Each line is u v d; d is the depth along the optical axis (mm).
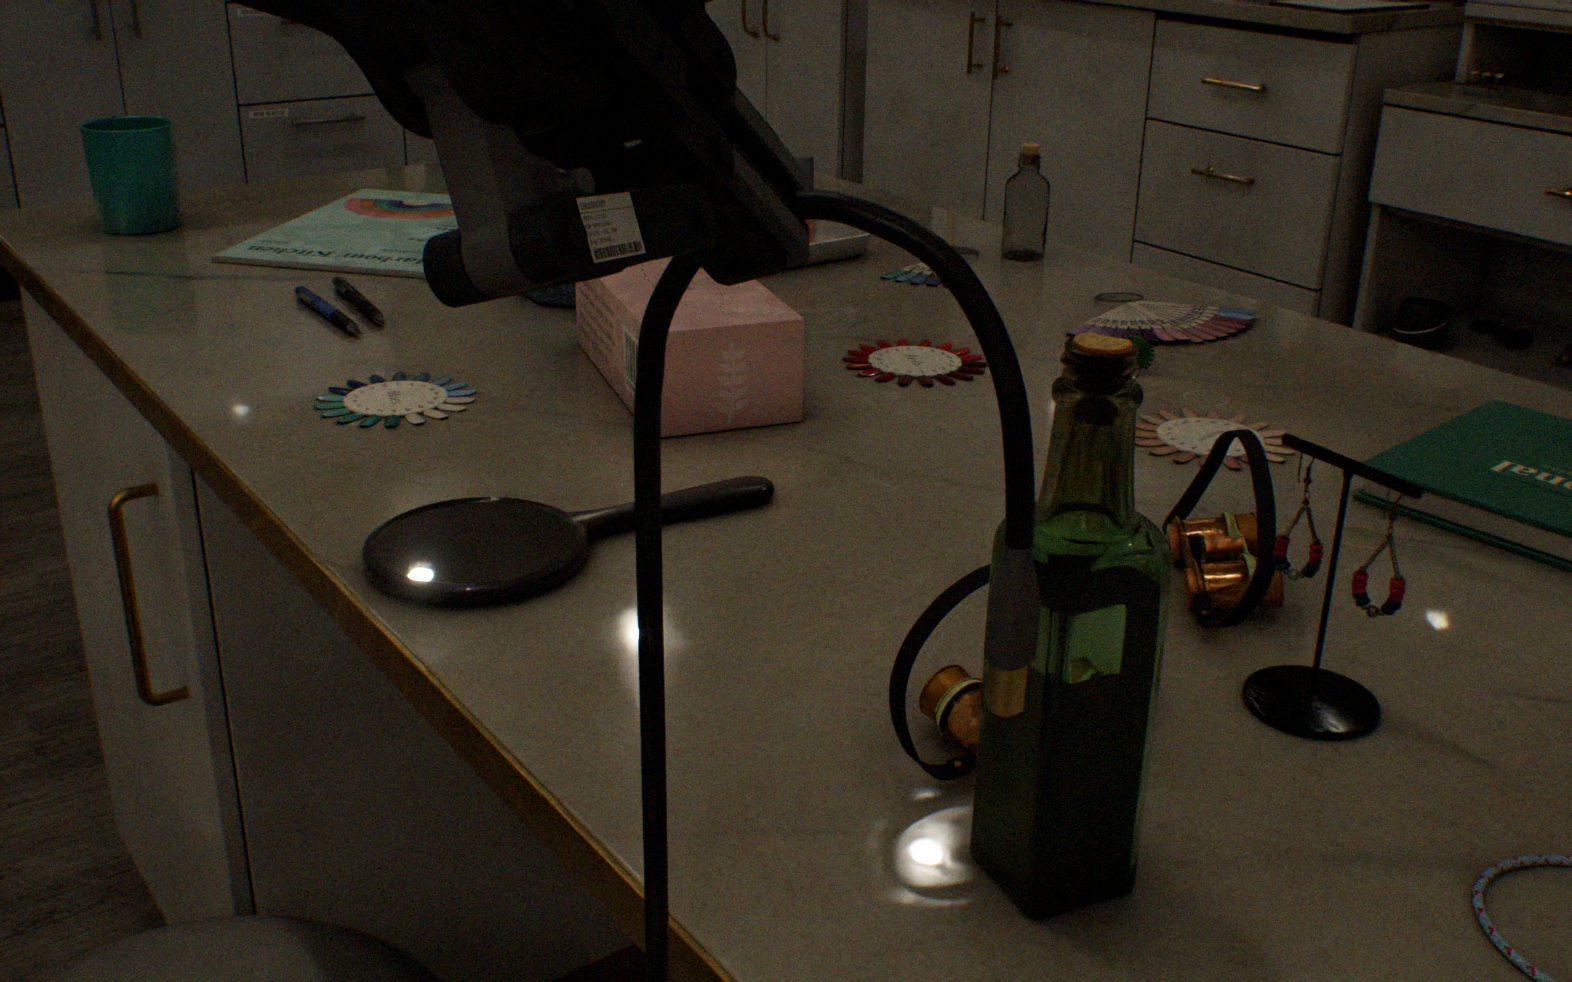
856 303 1254
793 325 971
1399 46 2705
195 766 1289
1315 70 2694
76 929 1701
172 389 1038
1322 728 658
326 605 802
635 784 619
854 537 838
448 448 948
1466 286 2979
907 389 1062
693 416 970
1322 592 786
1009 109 3323
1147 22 2971
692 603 764
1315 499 897
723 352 961
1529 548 830
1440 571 811
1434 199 2618
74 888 1767
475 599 752
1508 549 835
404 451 943
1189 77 2918
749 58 4104
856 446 962
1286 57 2736
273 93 4081
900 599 772
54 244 1385
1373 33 2649
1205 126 2911
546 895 1482
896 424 999
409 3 221
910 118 3592
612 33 254
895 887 561
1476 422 954
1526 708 684
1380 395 1067
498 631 734
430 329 1171
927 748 647
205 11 3917
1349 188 2751
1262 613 764
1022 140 3311
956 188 3514
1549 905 558
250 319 1187
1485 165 2531
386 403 1013
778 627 742
